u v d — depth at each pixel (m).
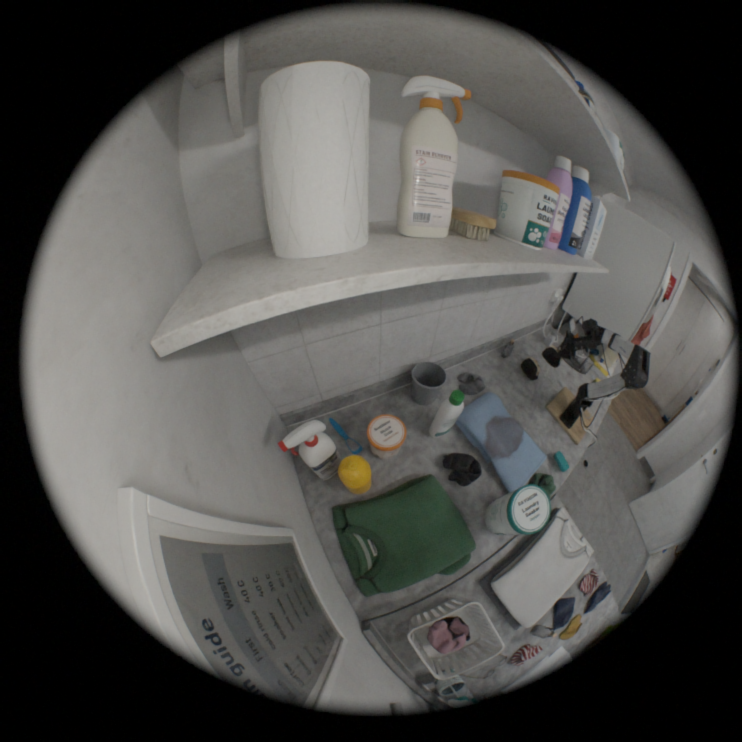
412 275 0.176
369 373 0.665
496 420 0.644
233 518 0.158
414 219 0.239
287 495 0.374
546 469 0.517
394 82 0.151
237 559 0.104
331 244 0.188
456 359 0.828
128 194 0.056
